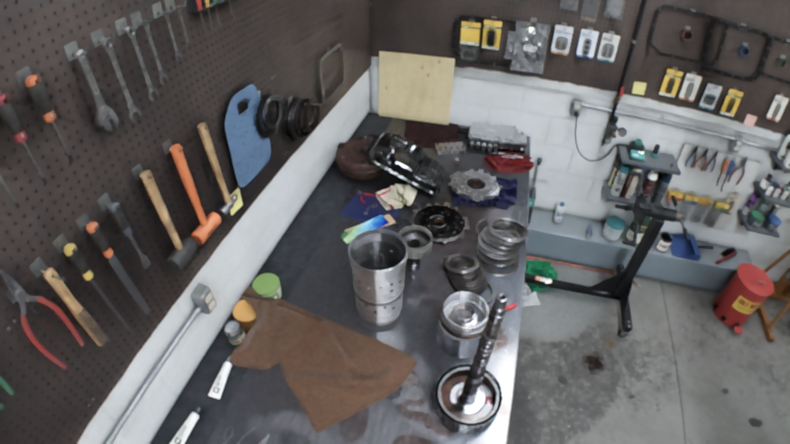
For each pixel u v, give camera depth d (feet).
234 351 4.763
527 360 7.764
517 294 5.488
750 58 5.982
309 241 6.339
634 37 6.563
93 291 2.972
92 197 2.836
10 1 1.818
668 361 7.461
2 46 1.863
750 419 6.199
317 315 5.282
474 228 6.490
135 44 2.793
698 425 6.333
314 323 5.075
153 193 3.331
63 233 2.618
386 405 4.369
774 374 6.824
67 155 2.421
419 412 4.298
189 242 3.881
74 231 2.715
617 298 8.372
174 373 4.270
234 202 4.553
